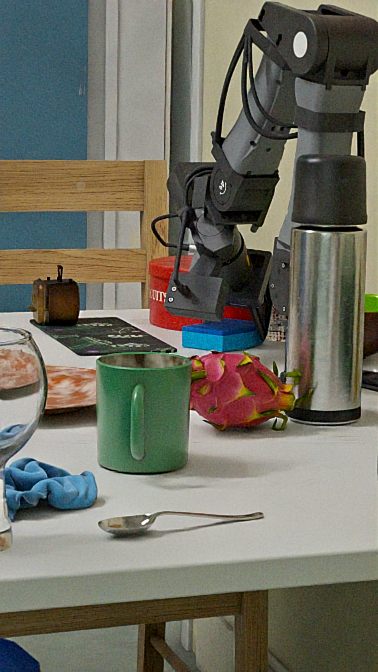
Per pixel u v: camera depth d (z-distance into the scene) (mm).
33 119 3493
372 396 1649
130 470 1294
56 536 1113
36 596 1025
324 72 1572
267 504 1210
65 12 3473
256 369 1453
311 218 1470
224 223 1794
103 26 3548
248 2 2484
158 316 2095
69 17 3477
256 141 1714
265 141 1718
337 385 1491
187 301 1795
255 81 1695
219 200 1793
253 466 1332
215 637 2695
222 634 2657
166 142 3646
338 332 1483
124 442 1291
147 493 1236
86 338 1973
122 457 1294
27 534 1117
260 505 1207
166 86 3624
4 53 3453
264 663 1989
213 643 2707
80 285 3584
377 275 2041
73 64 3497
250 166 1738
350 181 1465
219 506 1202
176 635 2969
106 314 2212
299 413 1505
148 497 1224
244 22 2505
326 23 1566
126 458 1293
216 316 1790
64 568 1040
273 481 1282
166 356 1351
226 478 1289
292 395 1473
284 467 1330
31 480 1193
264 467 1329
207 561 1062
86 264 2286
